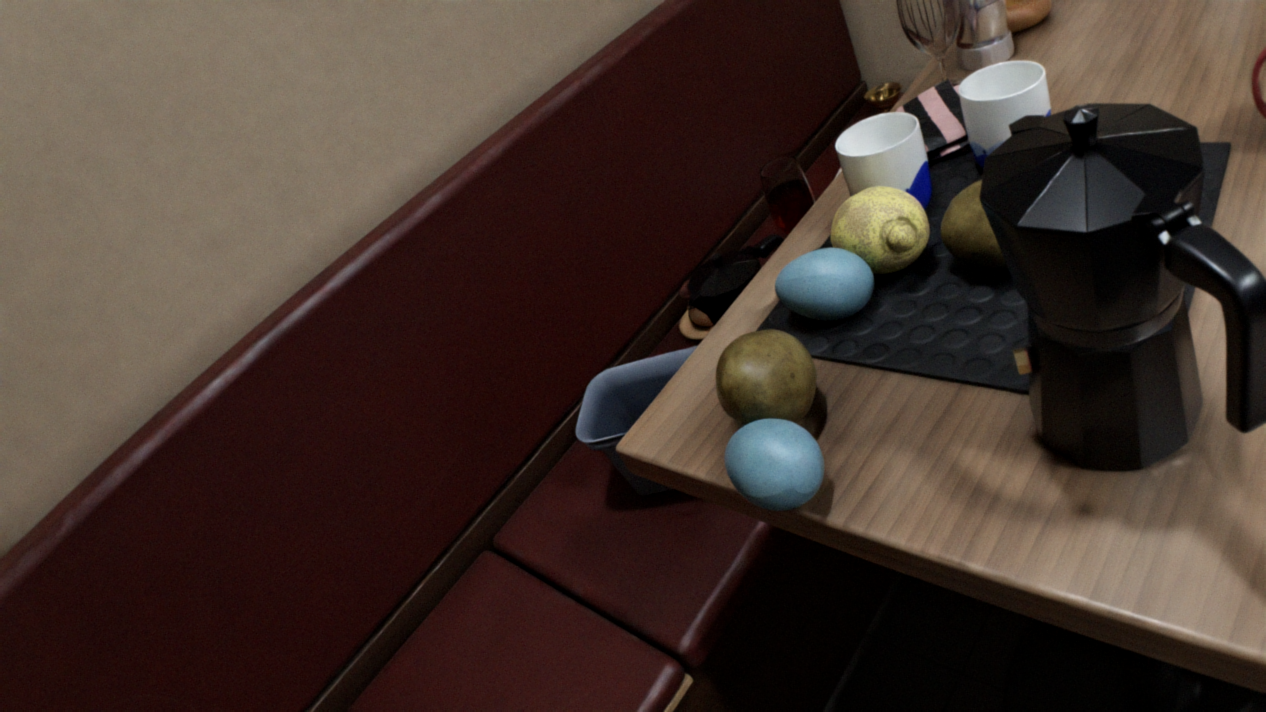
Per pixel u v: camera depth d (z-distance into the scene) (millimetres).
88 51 683
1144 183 290
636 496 969
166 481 728
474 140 1025
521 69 1063
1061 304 339
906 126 652
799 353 499
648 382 951
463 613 939
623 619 836
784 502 452
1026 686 972
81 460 730
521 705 797
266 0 802
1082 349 359
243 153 812
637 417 989
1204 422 397
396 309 892
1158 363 352
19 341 676
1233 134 566
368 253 862
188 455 741
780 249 725
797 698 1015
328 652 882
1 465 674
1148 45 726
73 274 705
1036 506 407
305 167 866
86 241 710
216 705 787
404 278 894
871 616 1150
